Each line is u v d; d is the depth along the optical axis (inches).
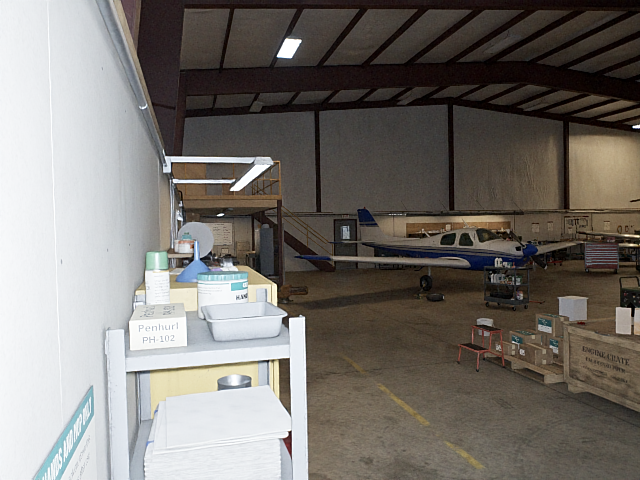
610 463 146.12
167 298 56.02
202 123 778.00
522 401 199.04
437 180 883.24
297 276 726.47
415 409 193.07
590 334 196.91
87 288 34.14
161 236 123.38
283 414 49.54
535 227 924.48
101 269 39.70
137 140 70.97
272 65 575.00
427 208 879.27
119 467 39.84
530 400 199.95
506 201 920.16
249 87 592.25
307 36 508.84
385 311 415.29
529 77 690.20
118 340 39.60
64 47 29.38
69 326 28.83
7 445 18.68
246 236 788.57
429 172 879.09
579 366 203.91
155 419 50.31
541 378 225.90
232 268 68.56
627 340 180.03
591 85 717.05
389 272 759.29
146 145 86.49
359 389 218.21
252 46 521.04
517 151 923.11
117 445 39.76
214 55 537.81
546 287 546.24
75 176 31.44
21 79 21.47
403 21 498.07
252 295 65.71
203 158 146.47
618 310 189.71
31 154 22.61
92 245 36.32
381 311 415.70
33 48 23.27
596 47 627.28
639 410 175.74
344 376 237.62
